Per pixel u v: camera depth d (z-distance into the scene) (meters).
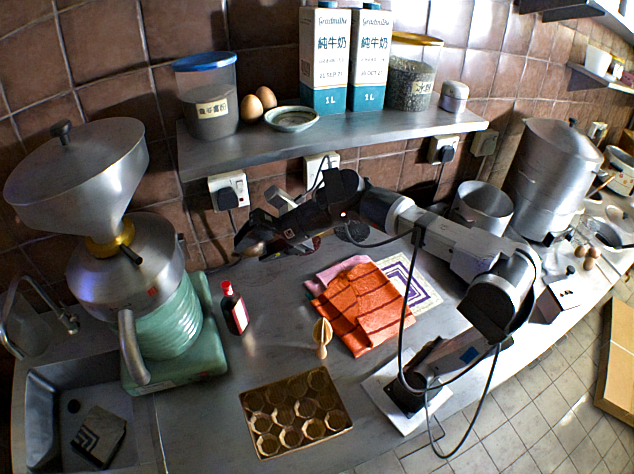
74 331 0.688
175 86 0.535
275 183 0.784
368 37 0.489
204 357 0.608
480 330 0.327
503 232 0.918
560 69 0.878
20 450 0.426
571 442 1.081
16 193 0.284
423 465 1.134
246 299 0.808
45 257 0.631
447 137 0.859
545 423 1.193
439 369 0.460
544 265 0.880
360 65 0.523
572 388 1.305
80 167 0.312
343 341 0.713
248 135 0.513
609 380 1.198
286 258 0.916
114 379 0.758
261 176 0.753
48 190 0.285
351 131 0.527
